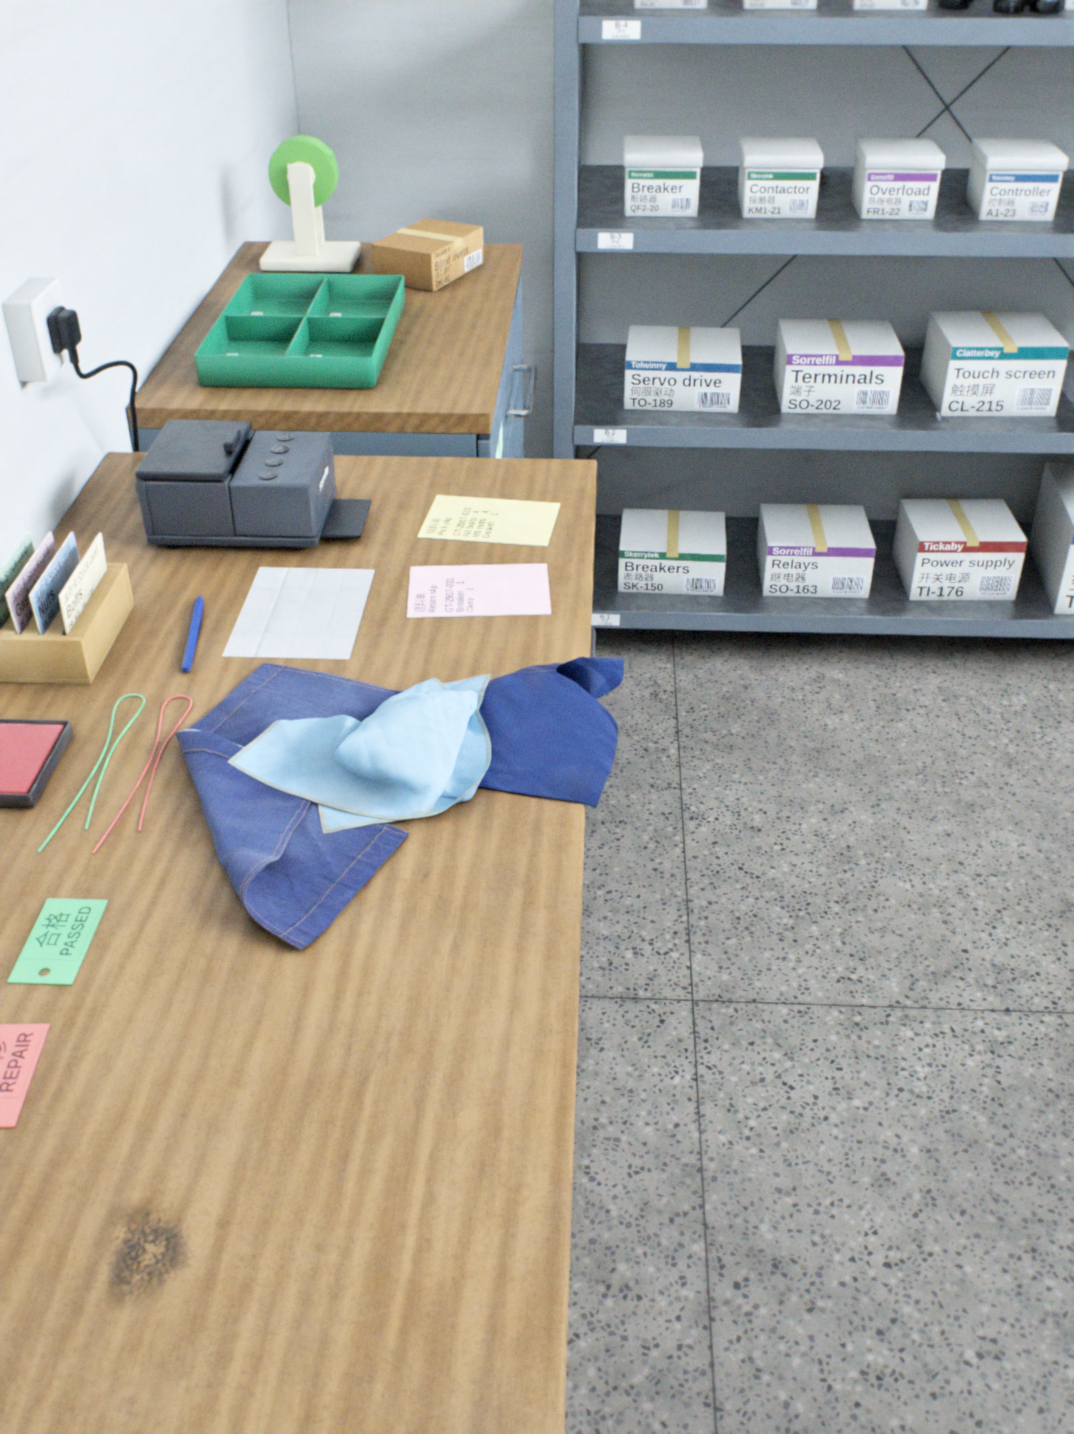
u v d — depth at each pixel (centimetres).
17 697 135.1
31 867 115.2
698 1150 201.2
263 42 256.0
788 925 238.4
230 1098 95.9
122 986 104.4
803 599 298.5
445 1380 79.6
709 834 257.8
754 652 307.6
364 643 142.8
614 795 267.1
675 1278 184.7
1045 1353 176.1
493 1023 101.3
